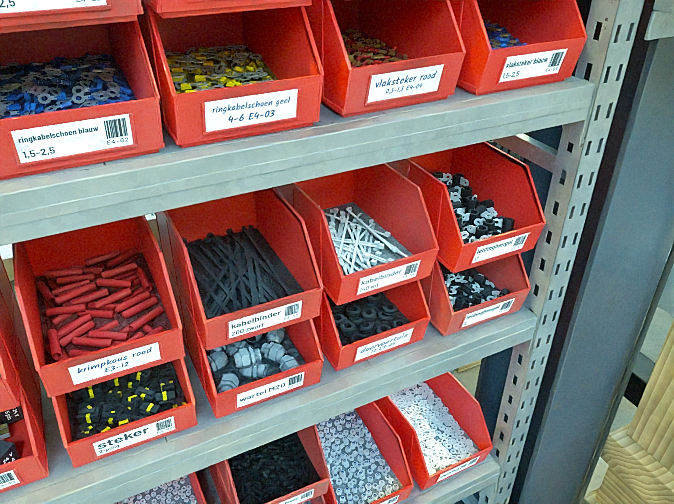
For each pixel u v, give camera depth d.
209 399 0.792
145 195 0.549
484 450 1.134
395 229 0.890
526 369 1.026
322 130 0.616
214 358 0.827
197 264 0.833
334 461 1.139
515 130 0.732
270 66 0.701
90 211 0.534
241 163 0.580
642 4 0.721
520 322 0.952
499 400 1.411
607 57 0.738
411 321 0.917
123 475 0.712
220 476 0.997
